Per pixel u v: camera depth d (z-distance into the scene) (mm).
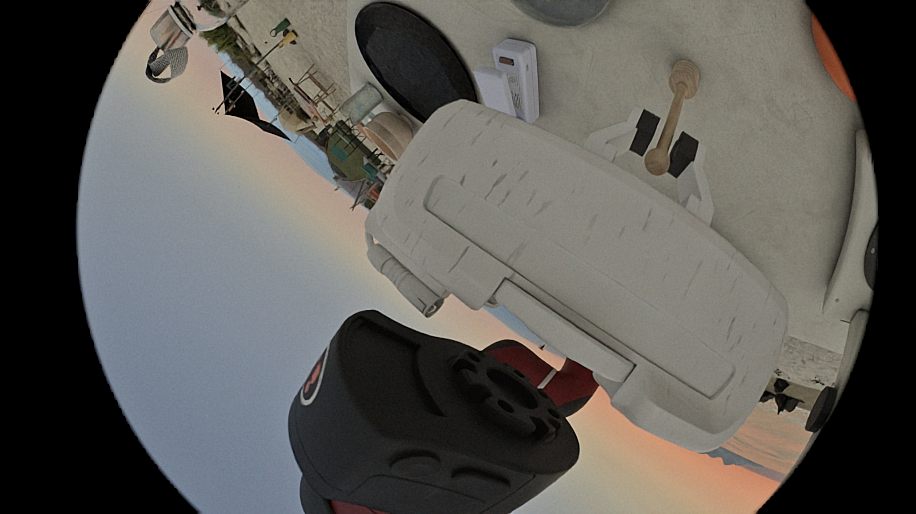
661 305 63
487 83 198
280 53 3918
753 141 94
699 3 57
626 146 102
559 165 86
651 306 66
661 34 98
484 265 82
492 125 98
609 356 55
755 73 59
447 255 86
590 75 174
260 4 1797
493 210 90
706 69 91
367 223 118
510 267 83
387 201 101
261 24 2706
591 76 175
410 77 372
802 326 95
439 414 54
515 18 166
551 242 81
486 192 90
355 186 13538
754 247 147
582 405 493
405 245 93
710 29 66
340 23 1548
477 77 198
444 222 93
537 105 250
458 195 96
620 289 71
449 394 64
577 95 205
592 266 75
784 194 88
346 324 64
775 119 65
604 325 69
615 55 140
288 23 1993
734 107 93
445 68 295
